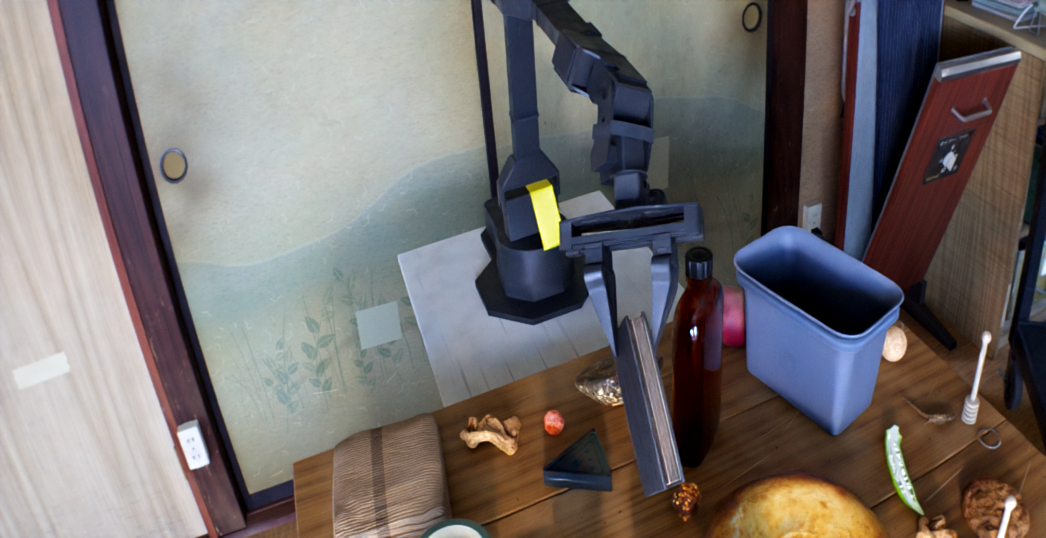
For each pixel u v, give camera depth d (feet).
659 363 3.114
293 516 6.040
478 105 5.715
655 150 6.407
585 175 6.211
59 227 4.468
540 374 3.415
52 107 4.181
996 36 6.055
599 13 5.729
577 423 3.152
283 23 4.857
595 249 2.444
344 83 5.206
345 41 5.098
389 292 5.966
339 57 5.121
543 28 2.979
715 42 6.262
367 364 6.114
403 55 5.321
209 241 5.163
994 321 6.805
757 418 3.095
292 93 5.064
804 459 2.893
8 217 4.260
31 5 3.892
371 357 6.107
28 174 4.241
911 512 2.626
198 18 4.576
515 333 3.805
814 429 3.014
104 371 4.974
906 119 6.513
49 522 5.139
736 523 2.474
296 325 5.713
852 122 6.336
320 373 5.955
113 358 4.976
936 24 6.259
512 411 3.235
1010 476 2.689
